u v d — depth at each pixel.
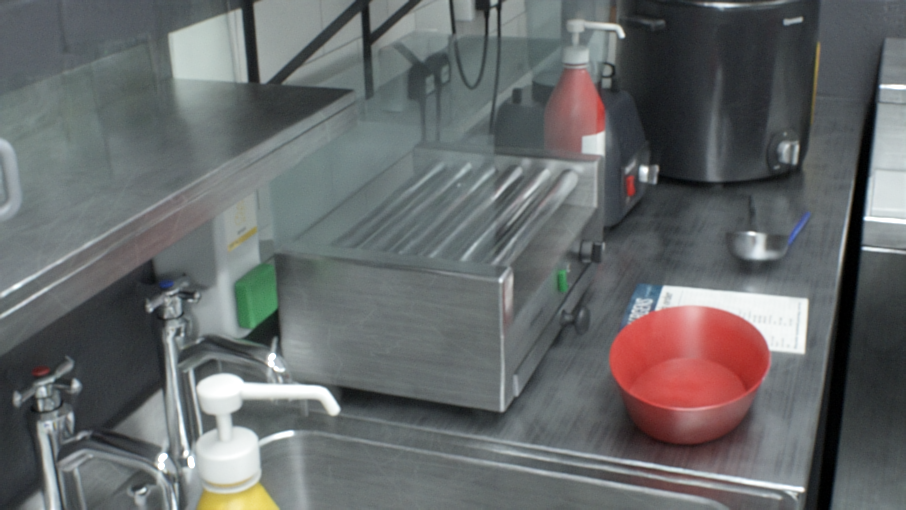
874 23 2.235
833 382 2.327
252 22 1.265
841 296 2.070
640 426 1.165
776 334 1.361
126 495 1.080
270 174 0.936
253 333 1.319
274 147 0.937
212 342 1.075
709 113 1.793
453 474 1.148
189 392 1.110
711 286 1.497
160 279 1.143
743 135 1.803
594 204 1.488
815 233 1.656
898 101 1.867
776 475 1.092
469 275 1.147
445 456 1.146
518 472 1.121
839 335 2.412
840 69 2.288
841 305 2.199
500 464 1.128
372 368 1.226
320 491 1.213
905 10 2.207
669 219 1.724
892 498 1.905
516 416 1.208
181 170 0.858
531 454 1.139
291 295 1.229
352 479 1.193
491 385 1.182
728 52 1.754
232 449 0.639
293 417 1.221
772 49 1.764
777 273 1.529
